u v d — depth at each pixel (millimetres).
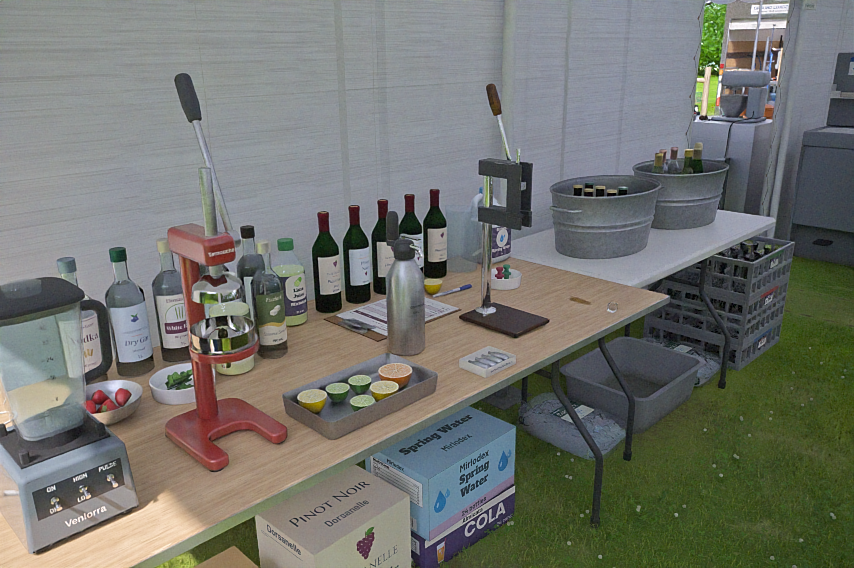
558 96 3050
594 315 1986
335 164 2296
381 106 2380
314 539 1768
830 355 3505
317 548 1736
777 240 3573
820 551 2173
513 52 2678
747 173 5133
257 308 1690
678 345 3394
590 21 3096
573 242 2497
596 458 2216
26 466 1051
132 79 1788
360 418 1401
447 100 2587
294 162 2177
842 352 3559
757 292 3308
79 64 1691
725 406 3047
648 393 3163
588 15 3079
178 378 1559
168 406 1511
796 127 5148
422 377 1583
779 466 2610
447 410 1496
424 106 2508
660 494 2458
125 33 1752
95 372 1153
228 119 1995
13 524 1099
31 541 1053
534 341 1817
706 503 2378
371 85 2331
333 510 1878
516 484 2490
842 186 4743
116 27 1732
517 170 1756
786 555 2133
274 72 2060
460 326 1921
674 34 3624
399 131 2457
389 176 2472
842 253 4931
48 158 1689
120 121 1786
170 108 1873
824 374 3327
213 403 1399
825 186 4816
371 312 2016
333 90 2225
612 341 3287
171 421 1394
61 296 1038
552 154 3114
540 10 2839
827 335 3767
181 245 1252
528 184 1798
